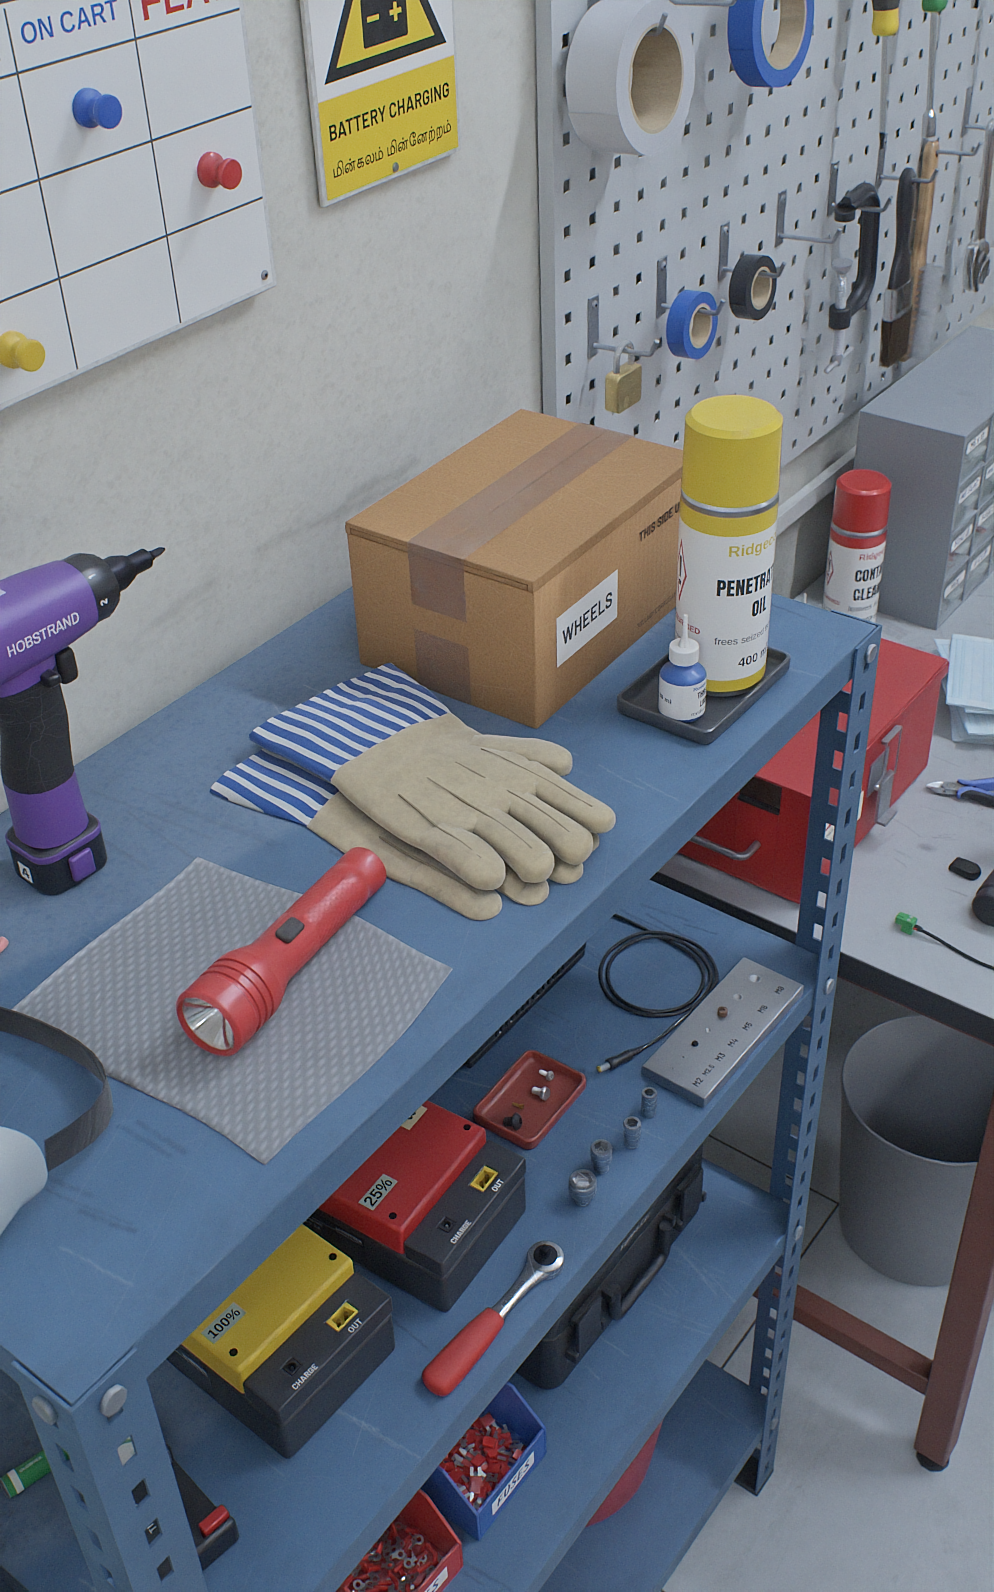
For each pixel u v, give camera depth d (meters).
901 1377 1.864
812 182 1.677
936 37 1.683
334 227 1.156
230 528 1.178
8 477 1.001
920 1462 1.921
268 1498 1.043
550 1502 1.392
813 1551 1.846
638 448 1.197
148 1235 0.789
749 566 1.069
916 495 1.890
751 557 1.065
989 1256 1.655
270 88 1.062
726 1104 1.313
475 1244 1.147
